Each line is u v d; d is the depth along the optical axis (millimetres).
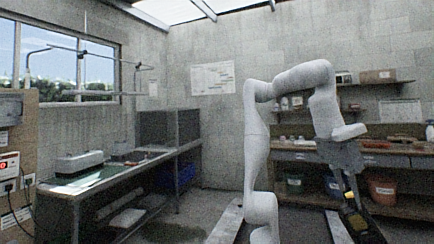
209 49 3785
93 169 2094
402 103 2668
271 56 3351
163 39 4082
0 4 1823
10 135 1414
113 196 2720
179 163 3860
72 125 2307
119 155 2481
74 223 1548
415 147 2176
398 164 2123
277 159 2573
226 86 3606
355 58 2903
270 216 612
